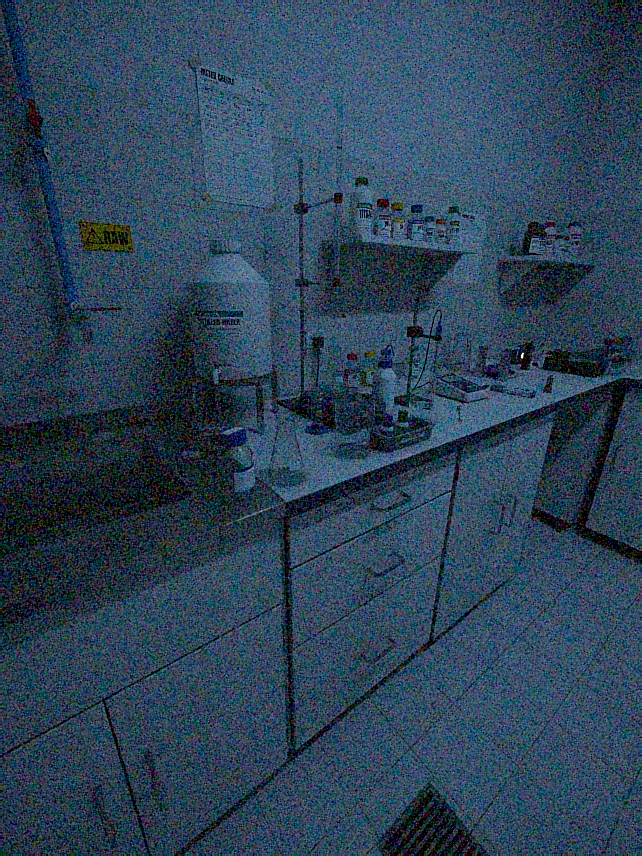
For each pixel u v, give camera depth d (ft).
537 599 5.234
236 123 3.299
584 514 7.221
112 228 2.984
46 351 2.966
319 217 4.050
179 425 3.448
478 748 3.532
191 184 3.233
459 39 4.480
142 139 2.941
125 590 1.855
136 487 3.290
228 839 2.939
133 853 2.416
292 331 4.261
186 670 2.238
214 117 3.186
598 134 6.688
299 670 2.921
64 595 1.616
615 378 5.403
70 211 2.808
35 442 3.051
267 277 3.893
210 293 2.871
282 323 4.155
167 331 3.462
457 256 4.831
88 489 3.059
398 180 4.539
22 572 1.668
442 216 5.161
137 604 1.917
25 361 2.906
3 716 1.679
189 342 3.610
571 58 5.858
